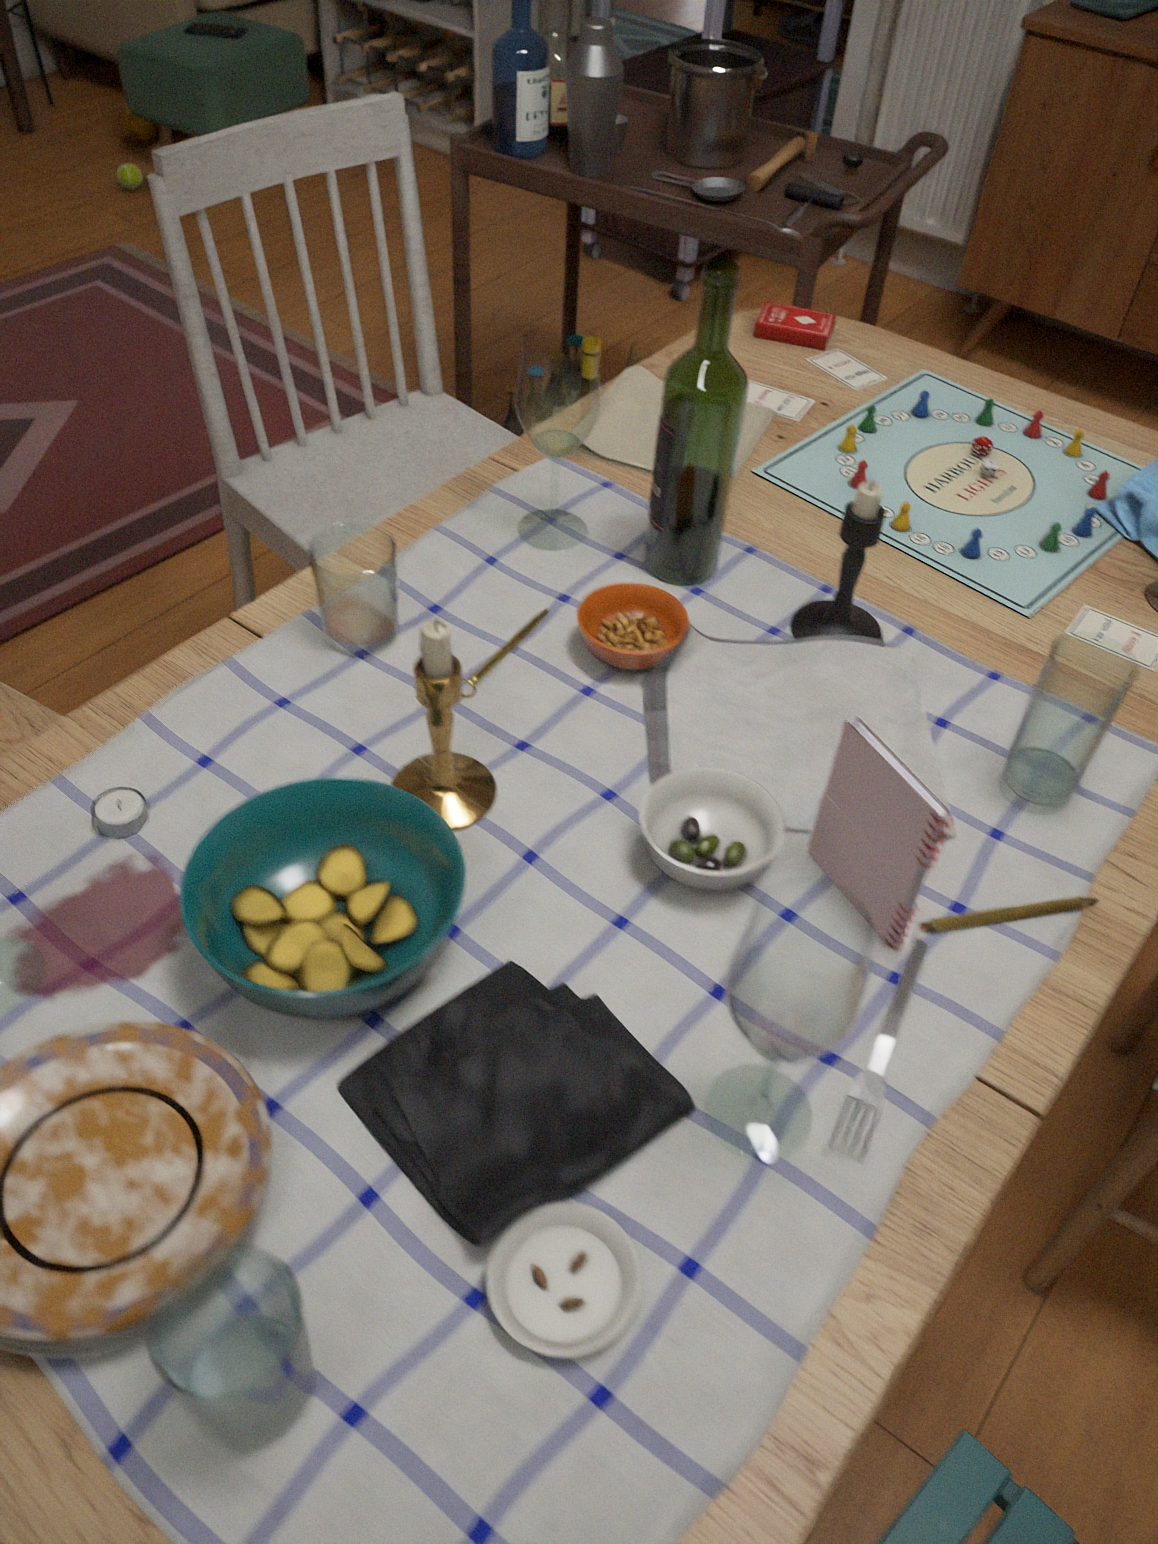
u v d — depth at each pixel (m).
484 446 1.899
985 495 1.357
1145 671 1.169
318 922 0.898
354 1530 0.653
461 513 1.283
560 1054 0.844
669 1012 0.881
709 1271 0.756
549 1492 0.670
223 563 2.404
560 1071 0.835
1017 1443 1.392
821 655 1.147
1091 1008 0.903
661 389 1.472
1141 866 1.000
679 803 0.993
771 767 1.049
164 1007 0.863
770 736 1.075
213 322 3.045
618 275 3.352
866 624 1.176
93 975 0.878
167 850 0.959
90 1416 0.684
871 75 3.230
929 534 1.300
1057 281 2.807
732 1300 0.745
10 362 2.865
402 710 1.078
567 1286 0.740
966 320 3.277
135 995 0.869
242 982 0.791
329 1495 0.664
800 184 2.011
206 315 3.068
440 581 1.204
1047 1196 1.596
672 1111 0.814
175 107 3.385
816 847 0.975
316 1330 0.721
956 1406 1.415
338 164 1.719
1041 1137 1.653
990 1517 1.340
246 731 1.051
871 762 0.874
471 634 1.153
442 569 1.217
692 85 1.953
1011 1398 1.425
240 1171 0.751
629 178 1.991
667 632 1.147
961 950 0.932
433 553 1.234
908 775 0.853
